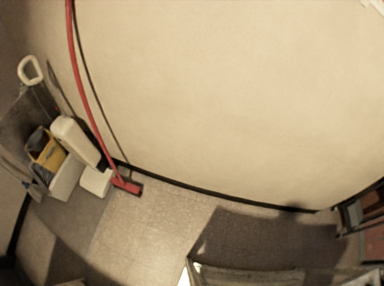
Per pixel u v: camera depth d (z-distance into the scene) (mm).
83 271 526
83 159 734
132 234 812
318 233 785
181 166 792
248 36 223
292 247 754
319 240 734
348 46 111
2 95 308
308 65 211
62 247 587
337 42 126
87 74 417
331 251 607
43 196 796
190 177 886
